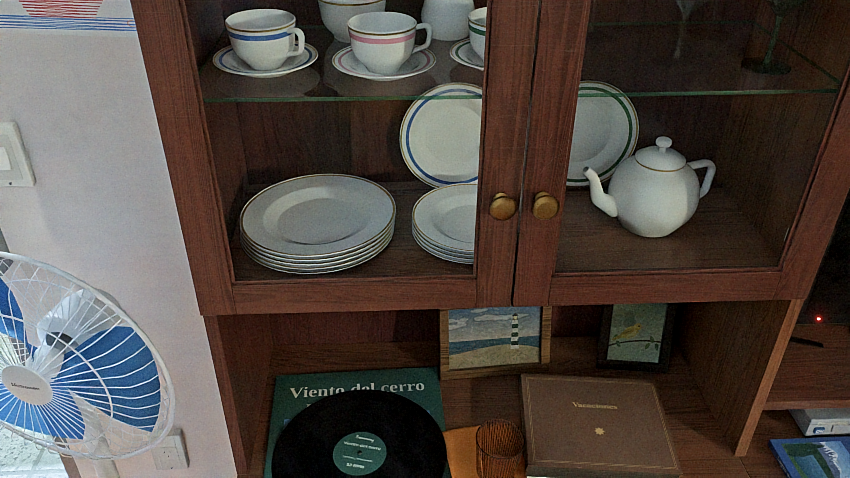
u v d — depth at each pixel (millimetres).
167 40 769
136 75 1149
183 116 818
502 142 857
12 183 1226
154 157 1231
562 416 1261
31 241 1312
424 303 989
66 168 1234
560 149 867
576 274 980
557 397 1298
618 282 986
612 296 1000
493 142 857
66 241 1316
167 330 1445
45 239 1311
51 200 1267
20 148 1192
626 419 1258
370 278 965
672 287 996
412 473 1193
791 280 999
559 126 849
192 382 1528
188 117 819
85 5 1083
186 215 891
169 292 1392
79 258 1338
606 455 1192
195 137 834
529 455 1189
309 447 1238
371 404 1320
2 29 1098
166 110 813
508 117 840
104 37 1113
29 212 1278
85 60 1132
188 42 776
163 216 1297
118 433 1602
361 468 1201
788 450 1232
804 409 1268
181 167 854
